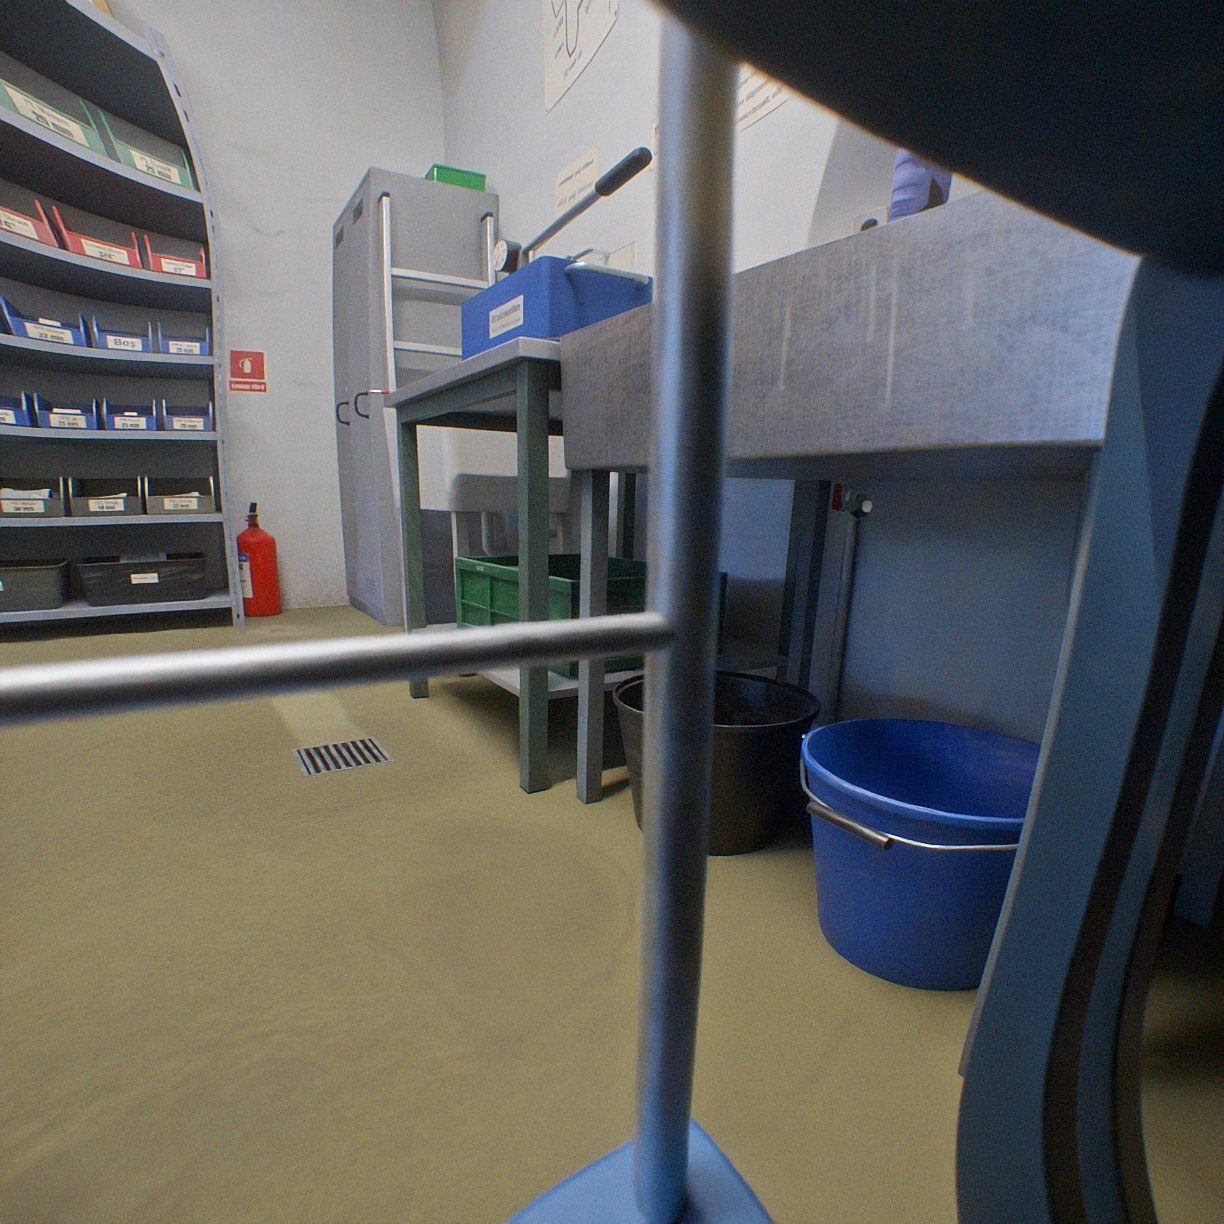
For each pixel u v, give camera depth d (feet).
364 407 7.827
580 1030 2.026
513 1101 1.747
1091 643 0.926
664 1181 0.957
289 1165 1.579
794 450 1.991
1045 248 1.335
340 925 2.507
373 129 8.490
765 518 4.811
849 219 3.919
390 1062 1.862
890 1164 1.605
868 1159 1.610
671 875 0.837
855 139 3.805
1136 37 0.442
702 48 0.633
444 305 7.698
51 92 7.225
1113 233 0.651
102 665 0.504
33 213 7.195
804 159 4.116
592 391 2.844
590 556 3.223
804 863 3.033
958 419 1.567
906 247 1.587
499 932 2.502
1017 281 1.390
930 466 2.324
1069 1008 1.023
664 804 0.818
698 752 0.807
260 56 7.876
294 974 2.216
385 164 8.651
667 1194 0.961
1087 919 0.965
